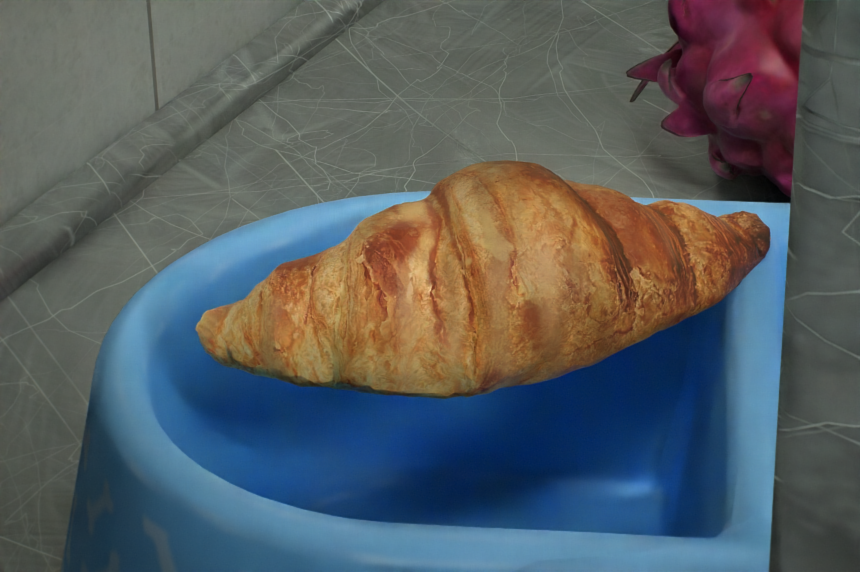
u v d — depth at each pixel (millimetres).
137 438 519
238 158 809
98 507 531
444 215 553
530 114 837
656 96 849
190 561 504
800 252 148
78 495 550
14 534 623
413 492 631
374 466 632
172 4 847
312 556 489
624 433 628
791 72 732
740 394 533
